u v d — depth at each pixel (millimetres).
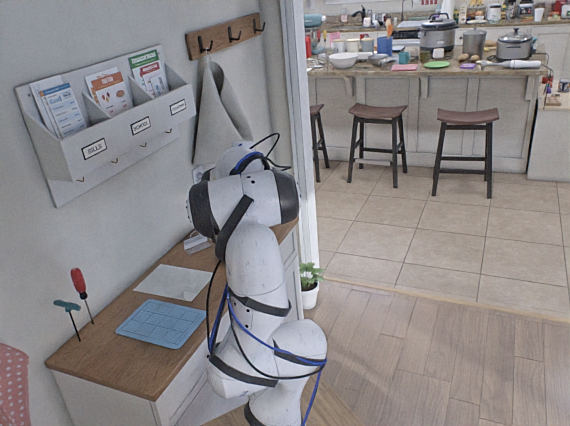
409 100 4239
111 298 1660
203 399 1545
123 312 1599
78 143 1322
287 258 2076
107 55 1521
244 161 965
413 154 4439
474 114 3743
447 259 3128
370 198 3988
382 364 2392
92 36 1459
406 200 3899
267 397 1037
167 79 1780
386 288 2912
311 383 1373
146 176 1753
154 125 1599
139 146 1683
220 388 942
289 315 2175
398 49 4556
